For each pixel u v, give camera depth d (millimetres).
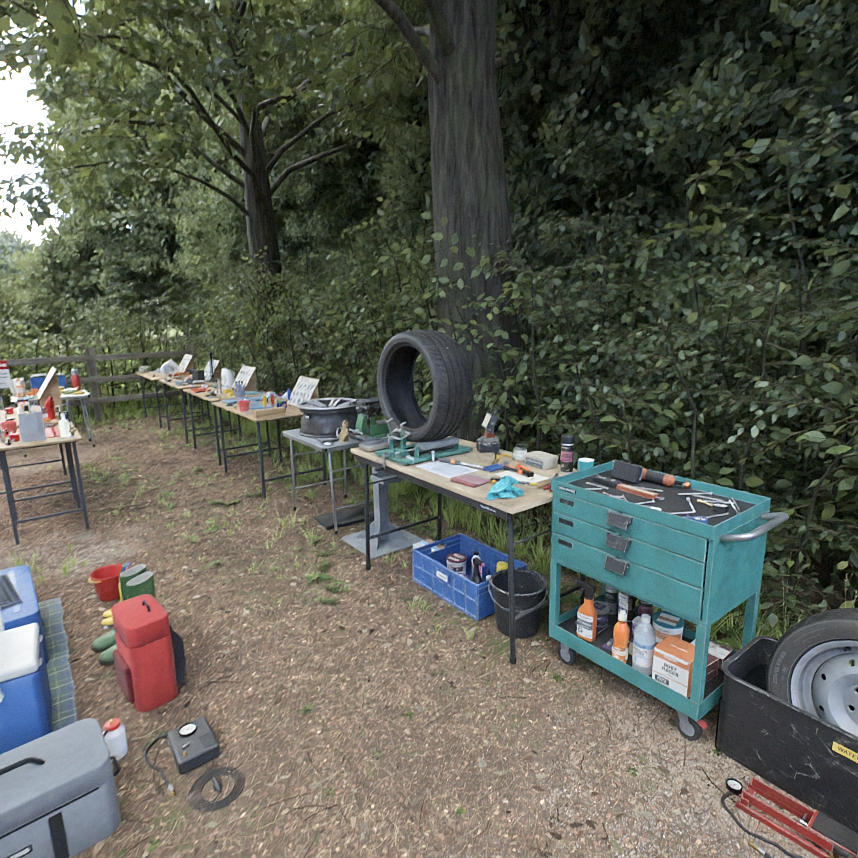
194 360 9604
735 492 2262
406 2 8548
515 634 2823
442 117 4147
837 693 1905
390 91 7110
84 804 1736
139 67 17677
